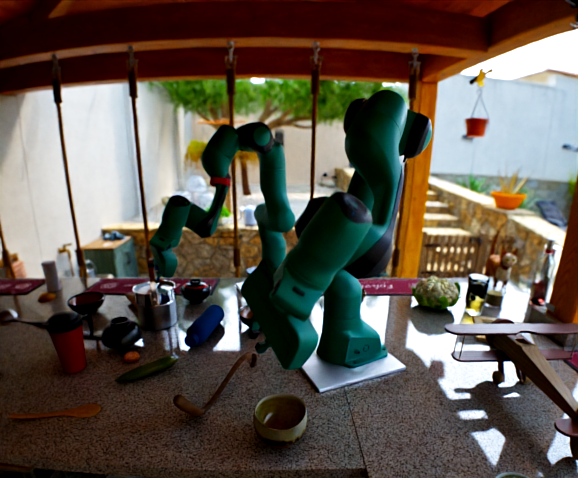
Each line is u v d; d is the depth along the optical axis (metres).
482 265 4.313
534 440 0.731
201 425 0.795
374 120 0.660
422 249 4.203
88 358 1.047
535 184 8.696
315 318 1.336
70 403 0.845
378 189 0.685
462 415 0.825
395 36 1.531
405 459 0.703
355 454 0.718
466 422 0.801
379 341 1.056
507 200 4.451
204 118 6.539
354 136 0.674
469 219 5.378
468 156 8.723
